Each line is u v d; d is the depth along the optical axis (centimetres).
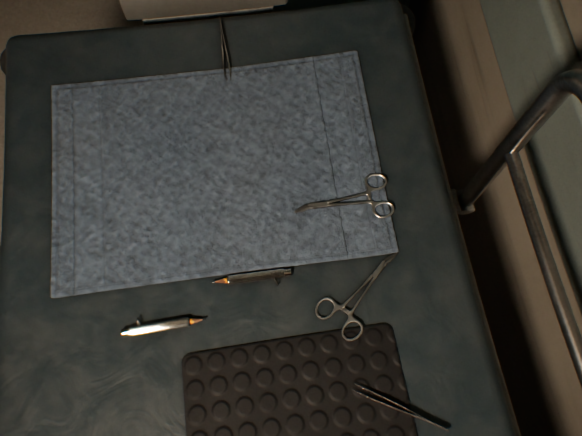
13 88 89.8
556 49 77.8
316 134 86.1
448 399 73.0
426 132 86.8
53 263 79.3
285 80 89.6
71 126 86.9
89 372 74.5
